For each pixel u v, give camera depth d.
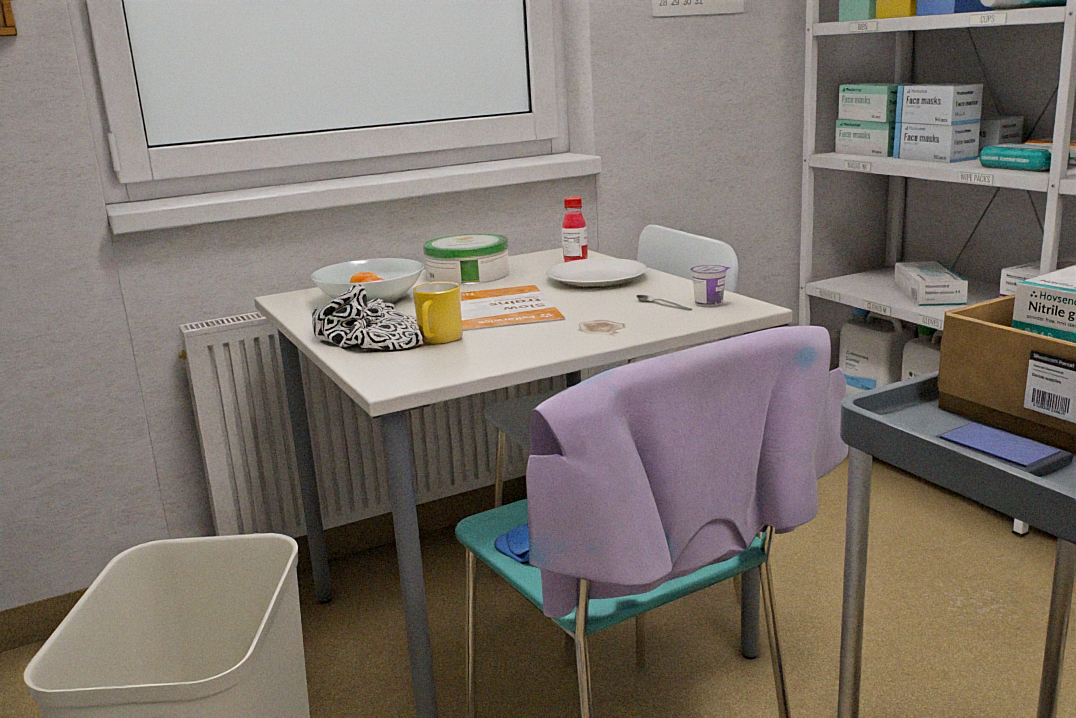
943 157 2.471
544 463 1.192
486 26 2.468
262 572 1.565
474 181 2.372
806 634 2.053
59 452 2.116
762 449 1.366
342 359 1.617
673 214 2.718
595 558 1.200
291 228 2.231
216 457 2.181
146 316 2.131
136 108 2.117
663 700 1.874
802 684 1.896
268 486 2.256
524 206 2.496
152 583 1.558
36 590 2.164
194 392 2.122
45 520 2.137
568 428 1.172
